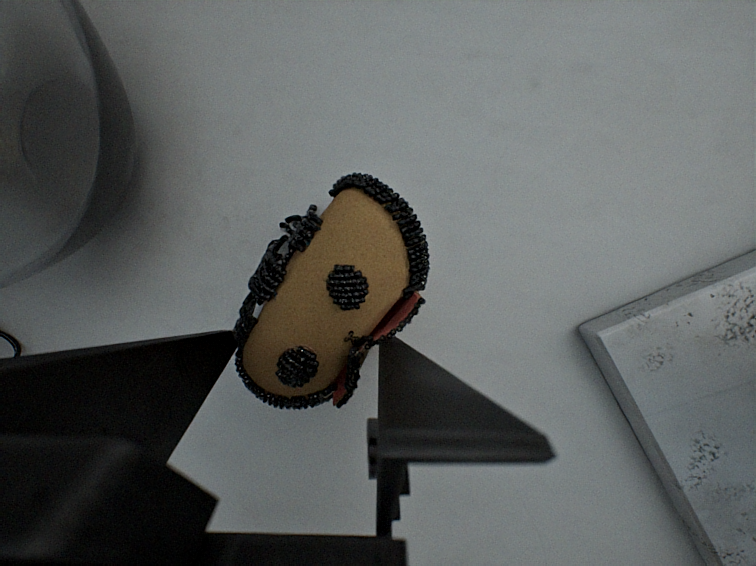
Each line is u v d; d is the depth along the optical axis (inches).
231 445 6.28
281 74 4.91
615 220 4.28
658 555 4.87
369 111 4.73
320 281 3.64
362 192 3.85
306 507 6.14
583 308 4.54
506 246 4.62
